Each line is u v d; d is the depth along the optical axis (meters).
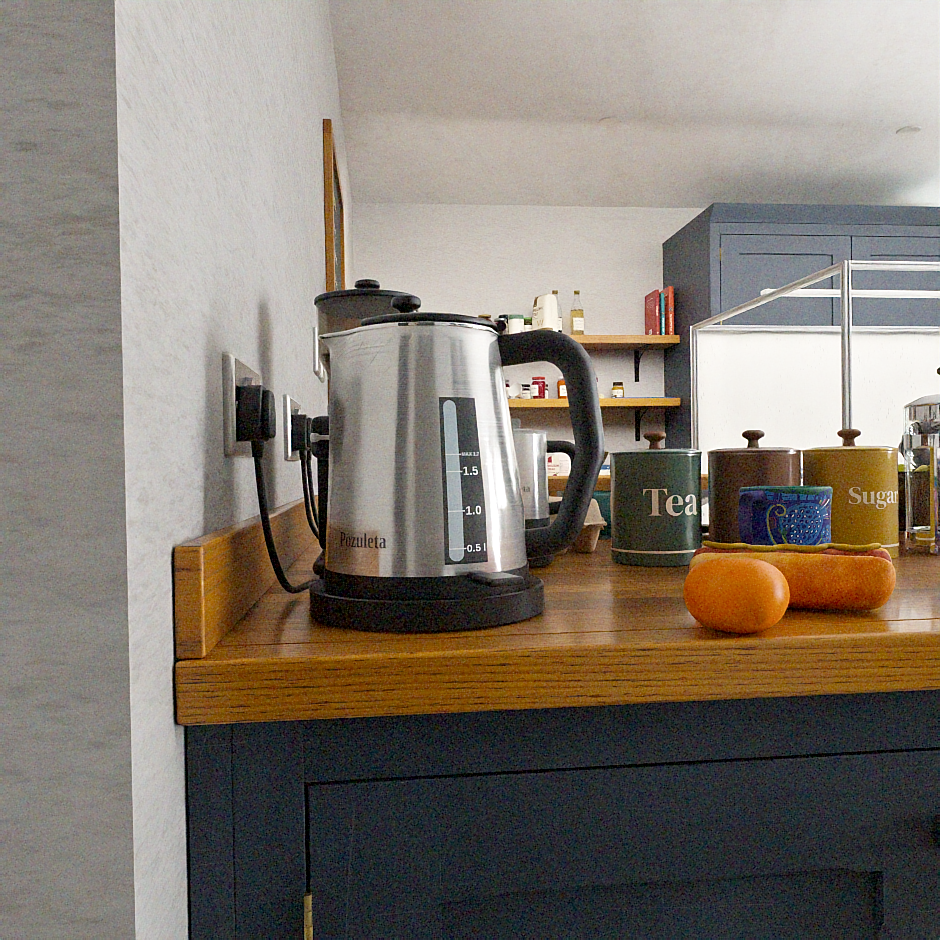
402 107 2.914
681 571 0.861
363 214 3.958
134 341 0.430
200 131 0.599
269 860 0.524
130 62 0.432
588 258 4.077
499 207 4.027
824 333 3.244
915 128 3.158
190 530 0.546
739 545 0.659
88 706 0.410
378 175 3.592
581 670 0.519
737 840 0.557
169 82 0.512
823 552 0.628
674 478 0.899
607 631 0.564
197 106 0.590
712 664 0.528
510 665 0.514
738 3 2.285
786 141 3.282
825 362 3.246
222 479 0.658
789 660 0.533
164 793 0.472
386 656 0.506
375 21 2.347
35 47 0.404
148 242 0.459
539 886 0.543
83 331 0.408
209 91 0.633
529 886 0.543
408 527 0.576
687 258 3.781
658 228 4.113
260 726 0.523
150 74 0.469
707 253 3.549
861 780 0.566
